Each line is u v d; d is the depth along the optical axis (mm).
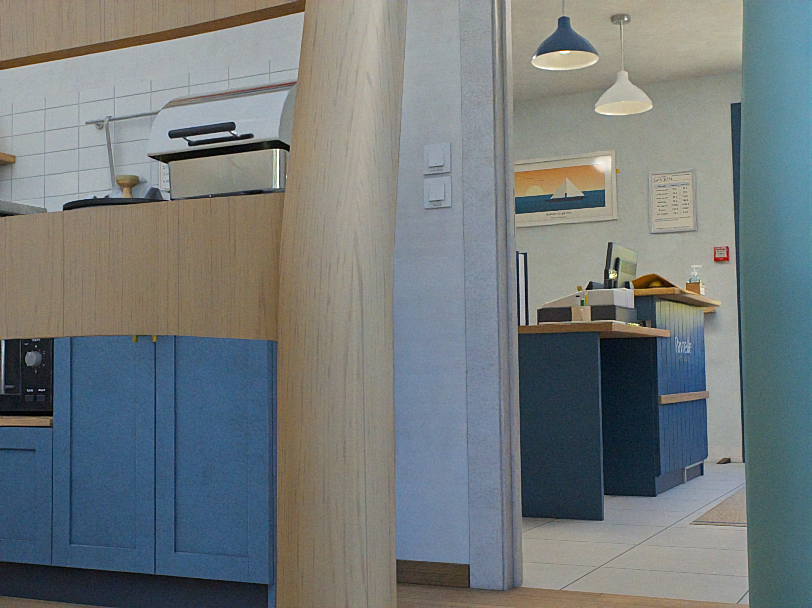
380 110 319
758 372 266
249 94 2749
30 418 2834
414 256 3041
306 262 307
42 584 2830
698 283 5758
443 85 3029
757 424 266
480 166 2954
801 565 255
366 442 302
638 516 4302
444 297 2994
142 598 2684
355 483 300
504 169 2982
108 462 2687
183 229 361
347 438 301
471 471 2919
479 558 2896
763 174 270
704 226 6929
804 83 268
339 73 317
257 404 2492
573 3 5573
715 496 4951
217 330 348
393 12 329
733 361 6806
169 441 2598
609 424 5080
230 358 2542
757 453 266
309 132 316
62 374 2758
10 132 3746
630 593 2808
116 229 380
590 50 4762
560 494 4268
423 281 3025
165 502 2593
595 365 4233
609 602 2701
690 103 7009
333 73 318
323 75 319
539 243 7415
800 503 256
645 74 6922
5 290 401
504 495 2885
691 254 6956
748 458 271
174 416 2597
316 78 320
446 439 2969
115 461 2678
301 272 307
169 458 2595
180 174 2808
